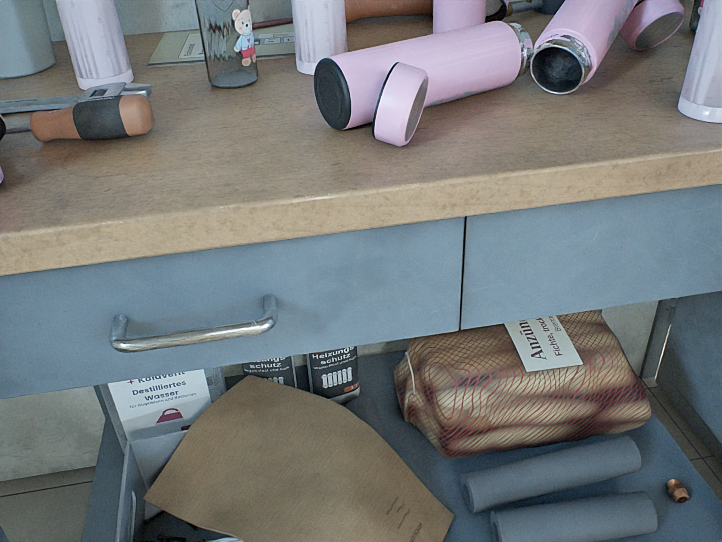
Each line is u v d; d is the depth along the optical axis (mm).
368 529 840
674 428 1371
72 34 673
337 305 560
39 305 509
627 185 524
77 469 1348
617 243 587
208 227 478
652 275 615
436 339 1072
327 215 490
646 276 614
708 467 1286
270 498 868
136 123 570
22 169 542
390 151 540
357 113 556
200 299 532
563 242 575
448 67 584
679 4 694
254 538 813
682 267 616
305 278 539
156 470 1000
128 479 917
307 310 557
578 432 1052
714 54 536
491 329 1080
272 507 854
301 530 818
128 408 1018
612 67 696
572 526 895
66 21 668
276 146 559
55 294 506
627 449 992
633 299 628
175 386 1018
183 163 538
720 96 547
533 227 561
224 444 952
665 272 616
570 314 1099
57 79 745
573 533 894
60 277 499
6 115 653
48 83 734
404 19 909
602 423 1054
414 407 1084
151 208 475
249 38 676
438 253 549
